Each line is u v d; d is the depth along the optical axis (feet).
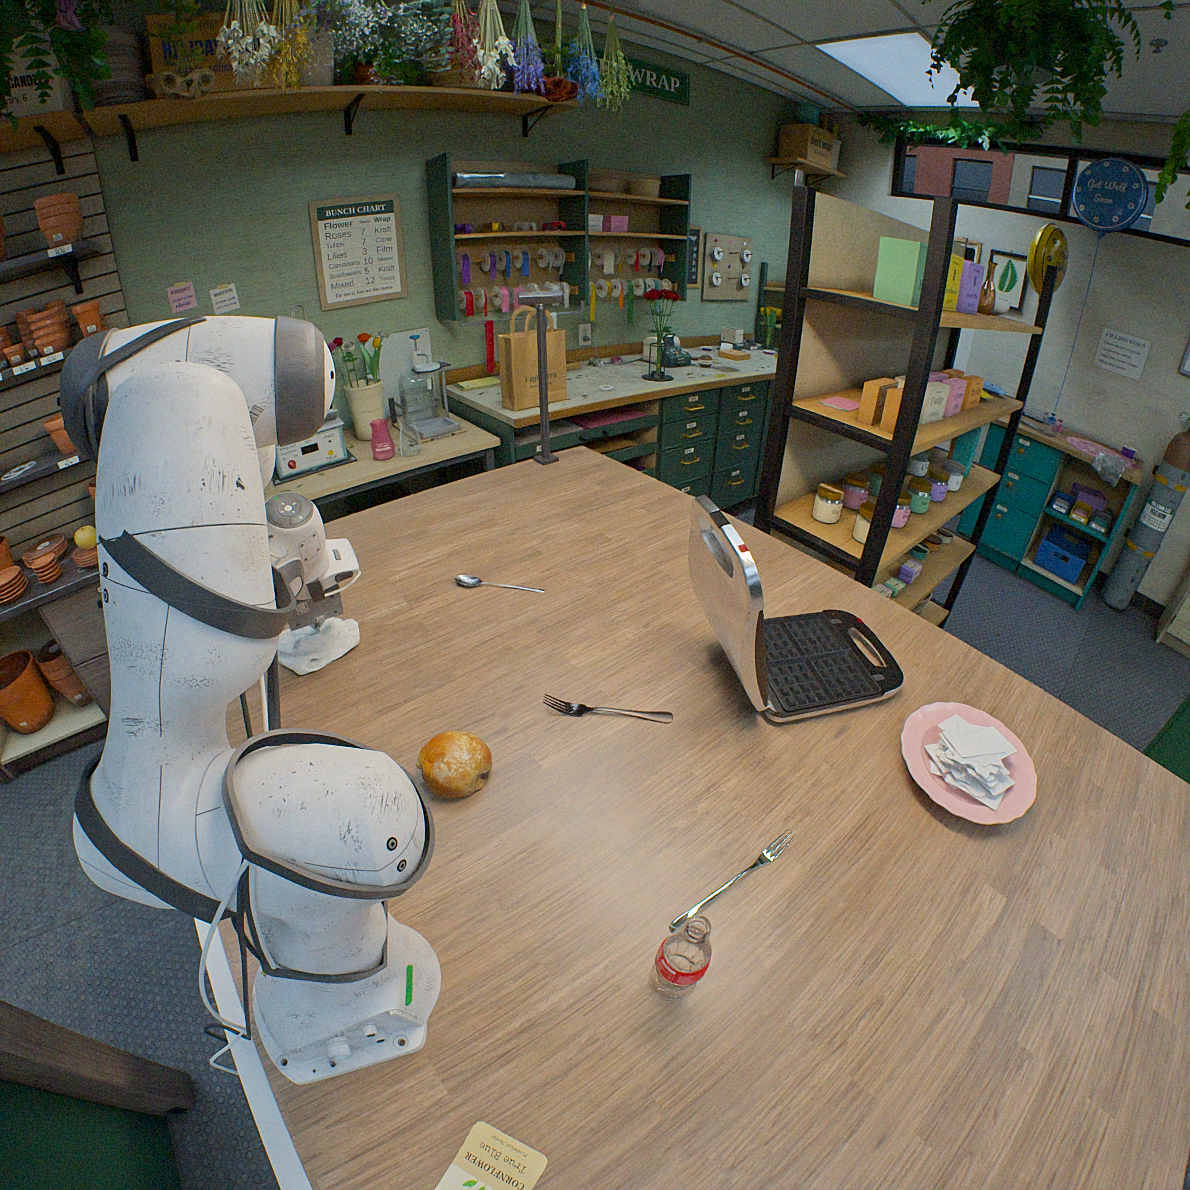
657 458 8.794
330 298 6.586
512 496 4.805
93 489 5.065
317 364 1.155
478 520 4.441
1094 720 5.997
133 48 3.124
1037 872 1.804
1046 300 4.700
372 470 6.298
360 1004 1.294
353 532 4.317
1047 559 8.552
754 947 1.742
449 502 4.728
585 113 7.107
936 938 1.663
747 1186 1.057
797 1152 1.124
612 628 3.302
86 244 3.781
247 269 5.715
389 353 7.537
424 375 6.784
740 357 8.970
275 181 5.312
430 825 1.104
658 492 4.865
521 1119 1.258
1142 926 1.474
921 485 4.816
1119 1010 1.240
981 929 1.654
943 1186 0.952
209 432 0.836
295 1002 1.271
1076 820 1.975
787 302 3.760
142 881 0.792
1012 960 1.518
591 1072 1.393
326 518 8.209
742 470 10.262
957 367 10.082
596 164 7.743
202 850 0.819
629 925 1.844
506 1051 1.447
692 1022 1.526
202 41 3.395
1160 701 6.116
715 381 8.507
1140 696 6.260
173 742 0.852
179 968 3.680
